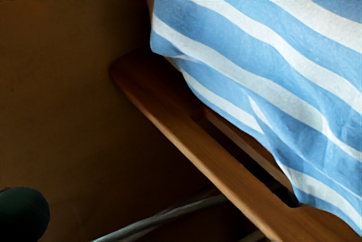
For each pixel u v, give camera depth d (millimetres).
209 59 918
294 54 753
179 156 1749
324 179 859
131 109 1554
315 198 886
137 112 1570
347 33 643
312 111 785
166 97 1248
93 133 1524
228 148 1856
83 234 1693
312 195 887
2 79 1304
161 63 1340
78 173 1565
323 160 778
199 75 1075
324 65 714
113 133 1561
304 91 782
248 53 873
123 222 1761
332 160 766
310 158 795
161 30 1006
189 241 1992
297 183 895
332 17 661
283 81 812
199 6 939
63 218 1618
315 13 678
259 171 2009
